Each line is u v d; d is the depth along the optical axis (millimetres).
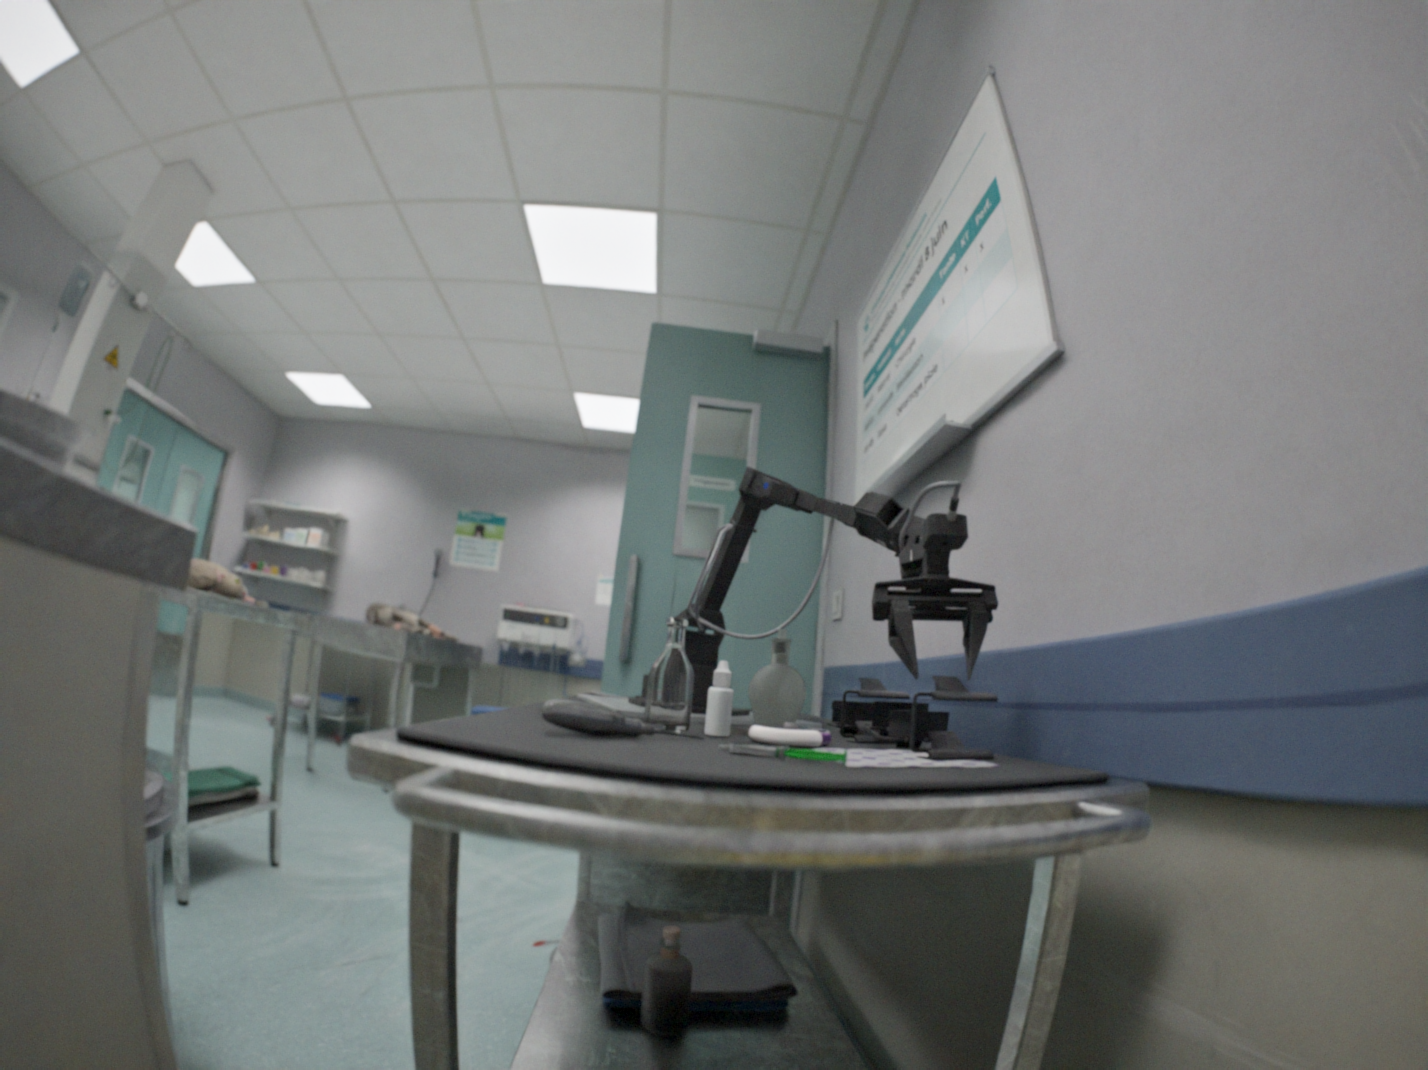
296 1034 707
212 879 1166
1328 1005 179
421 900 354
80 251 1971
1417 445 218
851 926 1150
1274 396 359
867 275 1708
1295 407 336
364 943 1184
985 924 667
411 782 282
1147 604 509
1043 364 731
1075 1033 425
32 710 135
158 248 1651
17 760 121
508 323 3145
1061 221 693
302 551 4406
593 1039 722
